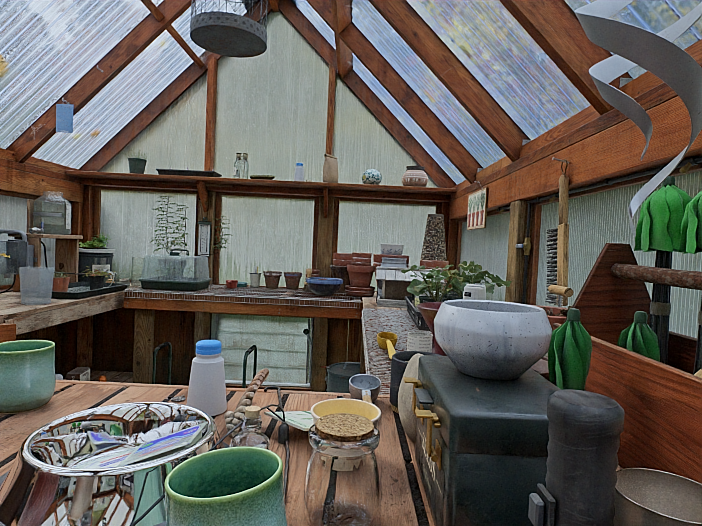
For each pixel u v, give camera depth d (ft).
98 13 6.652
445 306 1.675
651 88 3.015
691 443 1.570
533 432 1.279
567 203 3.997
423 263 8.170
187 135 9.438
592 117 3.766
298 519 1.494
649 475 1.310
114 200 9.488
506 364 1.545
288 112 9.418
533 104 4.908
